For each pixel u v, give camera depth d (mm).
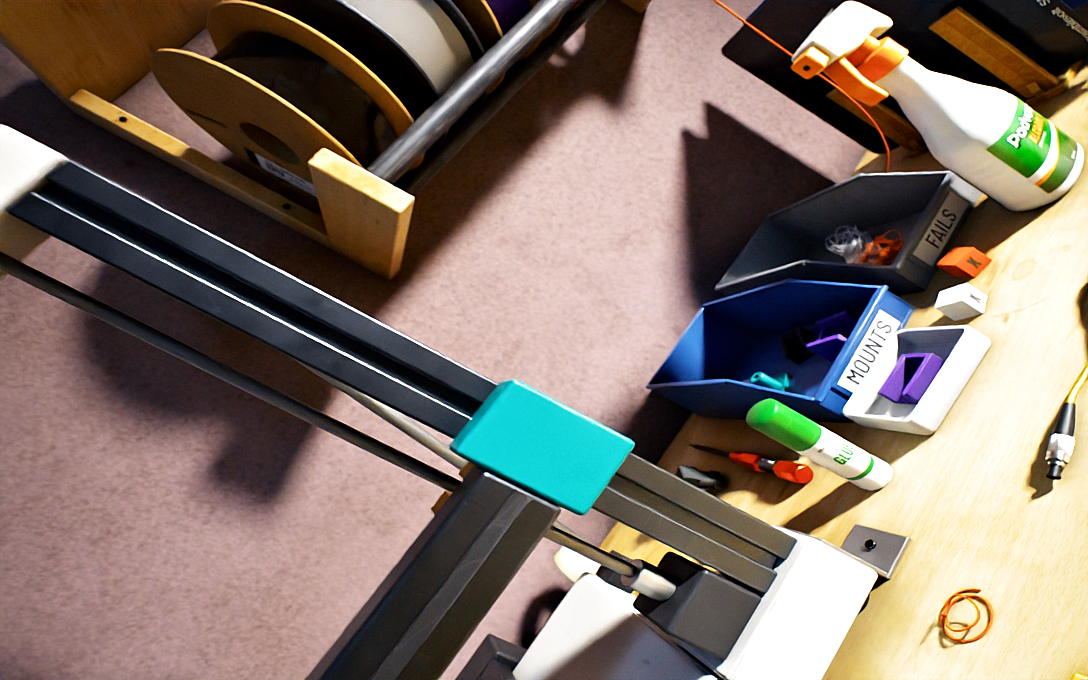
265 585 538
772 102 756
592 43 707
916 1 498
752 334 640
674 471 584
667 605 292
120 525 519
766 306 565
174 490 533
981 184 420
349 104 424
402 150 428
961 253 424
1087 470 267
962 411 350
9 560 496
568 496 247
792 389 509
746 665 277
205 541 533
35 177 244
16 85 553
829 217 614
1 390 513
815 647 286
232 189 551
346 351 269
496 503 240
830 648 288
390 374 272
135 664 505
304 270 589
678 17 743
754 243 659
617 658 353
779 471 429
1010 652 241
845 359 424
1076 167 401
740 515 296
